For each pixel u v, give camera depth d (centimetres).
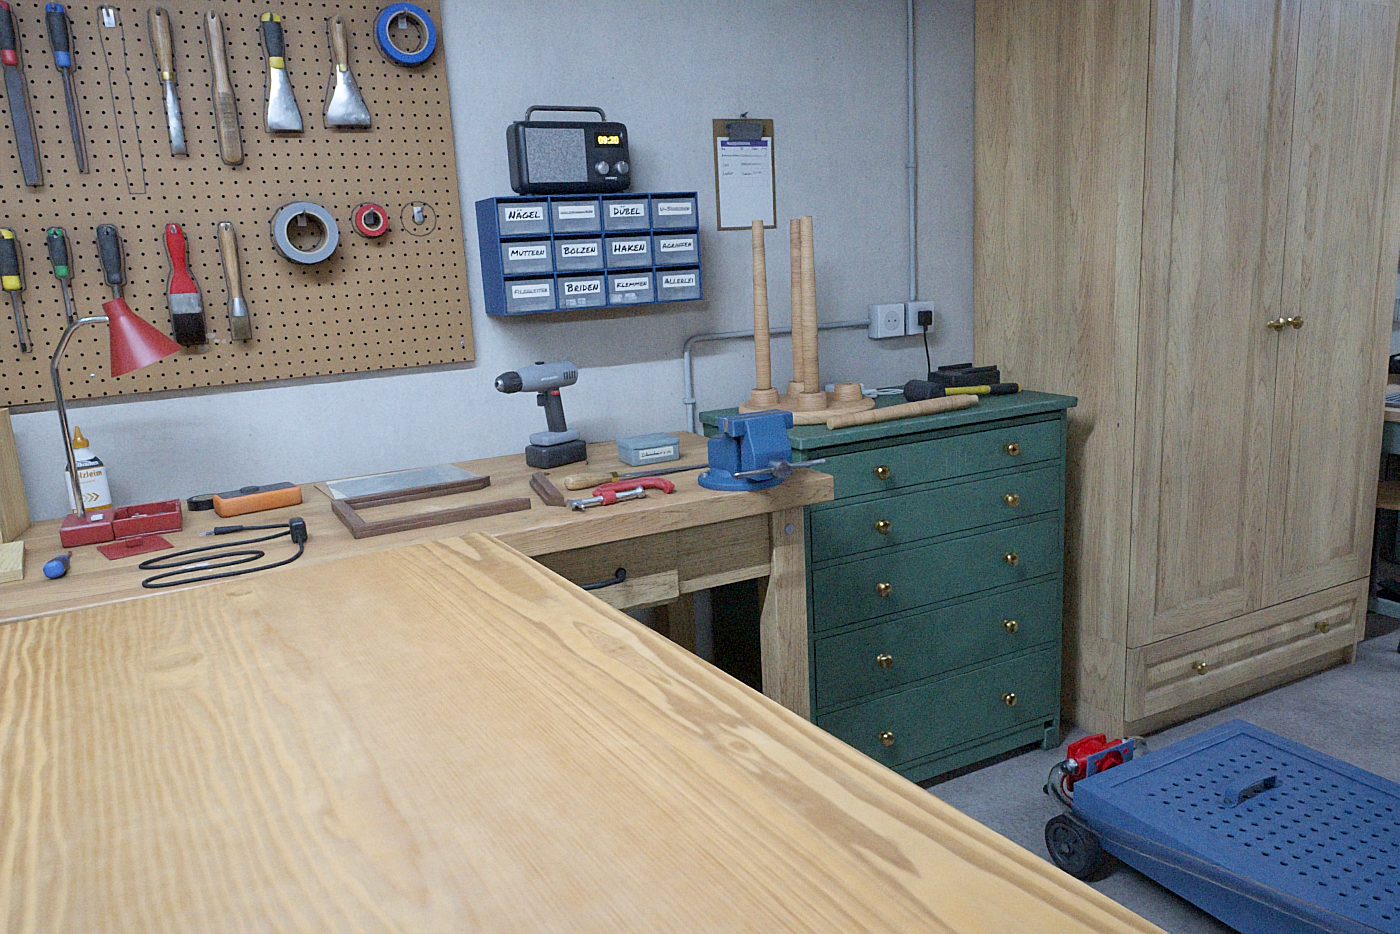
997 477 236.4
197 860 72.2
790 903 63.9
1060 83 246.1
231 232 192.7
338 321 207.3
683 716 90.4
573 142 213.1
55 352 167.5
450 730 90.1
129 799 81.2
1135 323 236.4
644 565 180.4
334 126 200.9
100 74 182.2
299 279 202.6
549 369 209.4
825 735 85.5
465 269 217.1
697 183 240.8
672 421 248.2
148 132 186.9
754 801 75.9
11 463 179.1
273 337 202.2
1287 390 261.9
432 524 169.8
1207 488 254.1
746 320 252.9
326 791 80.7
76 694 102.5
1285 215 250.2
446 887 67.5
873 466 219.4
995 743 251.4
